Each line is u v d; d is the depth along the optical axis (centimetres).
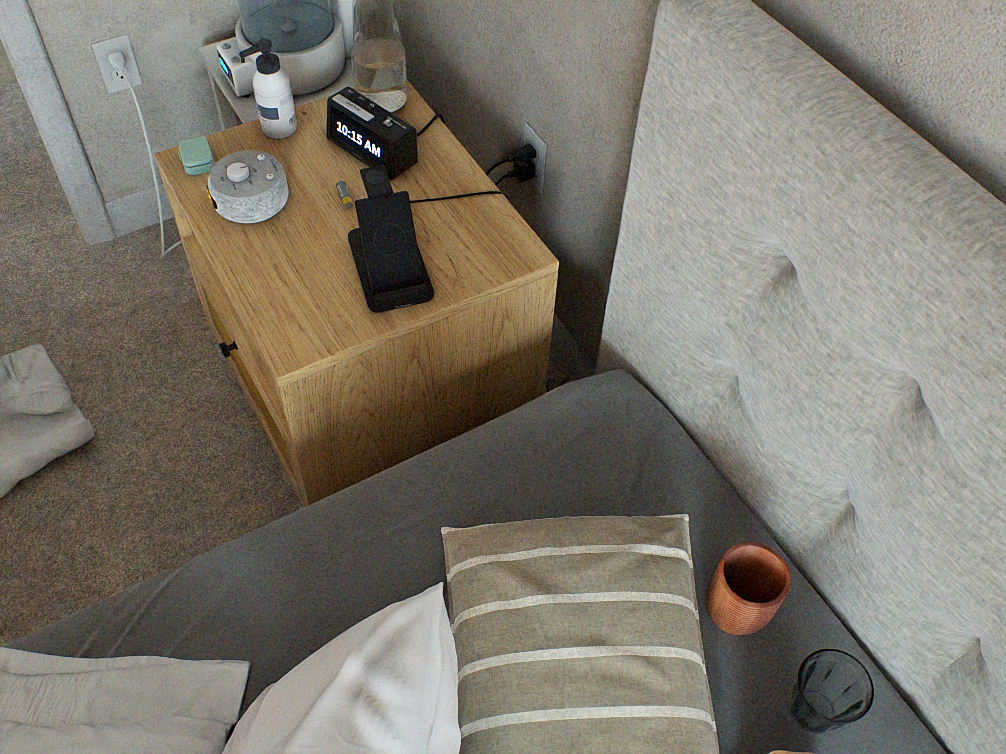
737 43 96.6
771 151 95.8
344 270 137.4
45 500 174.0
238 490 176.3
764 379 112.9
